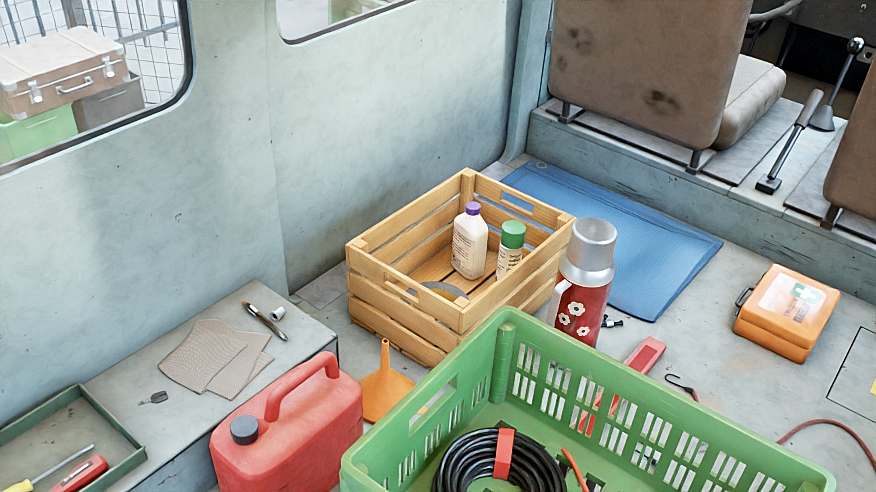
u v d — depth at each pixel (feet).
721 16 4.907
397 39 5.131
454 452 2.832
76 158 3.404
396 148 5.685
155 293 4.172
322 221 5.344
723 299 5.537
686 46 5.199
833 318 5.418
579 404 2.883
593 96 5.989
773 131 6.687
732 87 6.490
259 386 4.071
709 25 4.998
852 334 5.287
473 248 5.327
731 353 5.082
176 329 4.390
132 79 10.085
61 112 9.486
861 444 4.471
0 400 3.641
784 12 7.003
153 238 3.993
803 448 4.451
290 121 4.650
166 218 4.006
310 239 5.322
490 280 5.533
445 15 5.443
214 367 4.134
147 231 3.940
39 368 3.751
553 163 6.970
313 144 4.914
